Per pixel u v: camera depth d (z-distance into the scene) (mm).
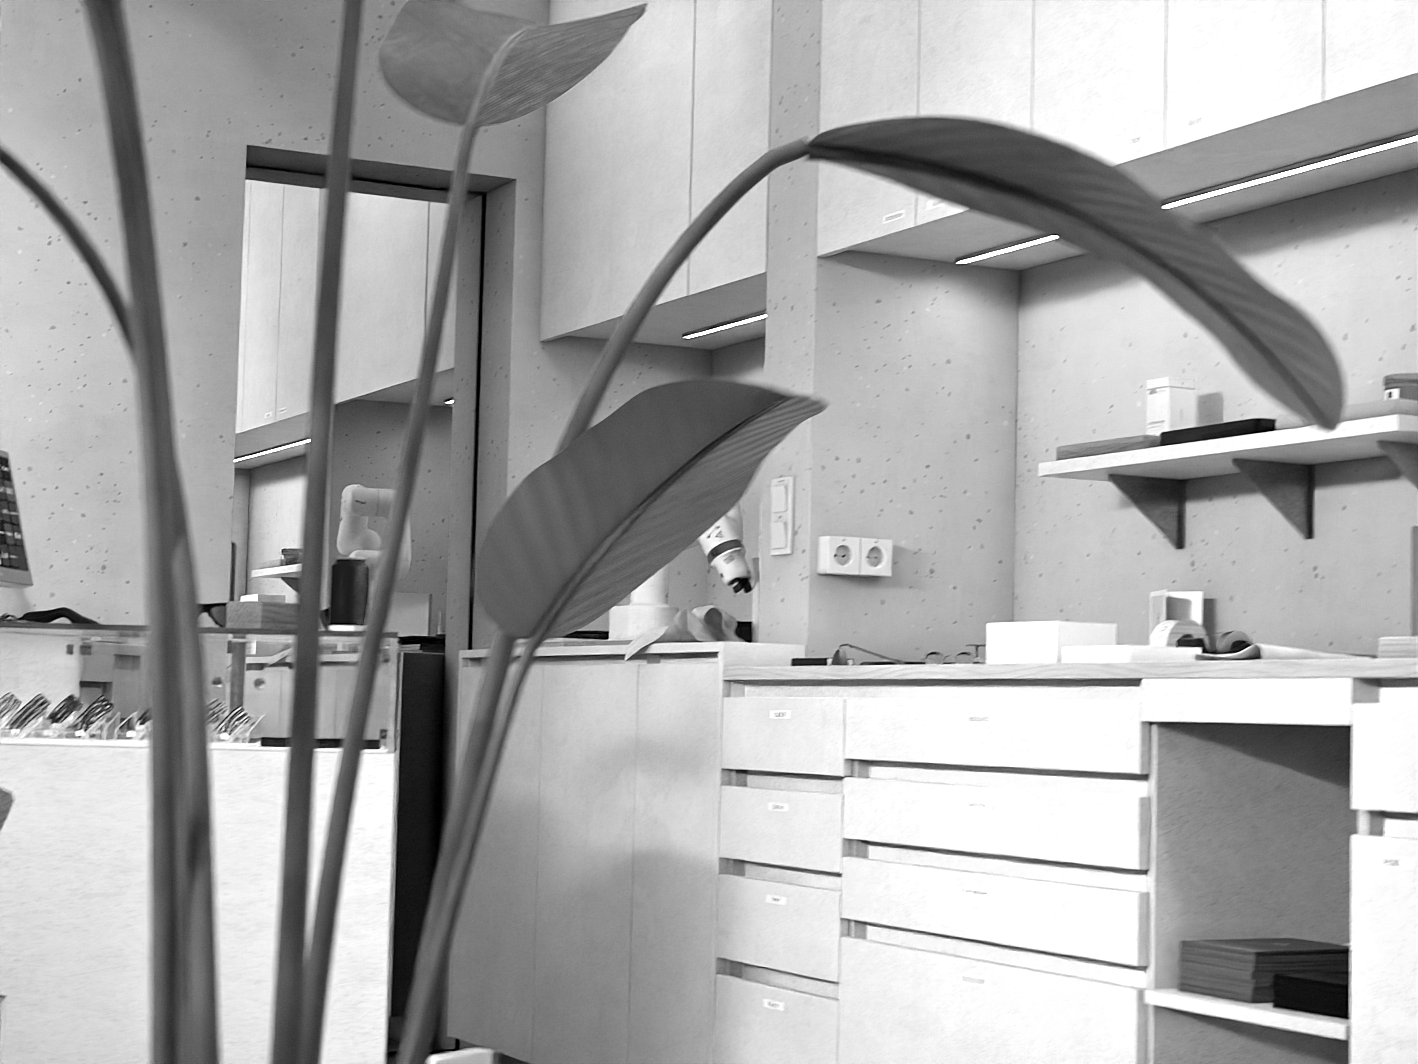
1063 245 4835
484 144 6081
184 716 1734
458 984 5871
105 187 5662
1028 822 3840
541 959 5452
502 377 6126
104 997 4019
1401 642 3233
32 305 5575
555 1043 5362
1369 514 4157
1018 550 5067
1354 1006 3179
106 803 4040
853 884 4294
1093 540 4841
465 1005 5826
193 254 5745
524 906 5550
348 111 1929
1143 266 1999
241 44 5821
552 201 6088
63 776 4040
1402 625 4074
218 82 5792
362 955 4044
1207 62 3842
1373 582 4140
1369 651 4139
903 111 4639
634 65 5703
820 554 4864
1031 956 3896
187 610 1775
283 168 6063
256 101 5830
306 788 1837
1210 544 4523
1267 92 3711
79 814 4037
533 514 1572
